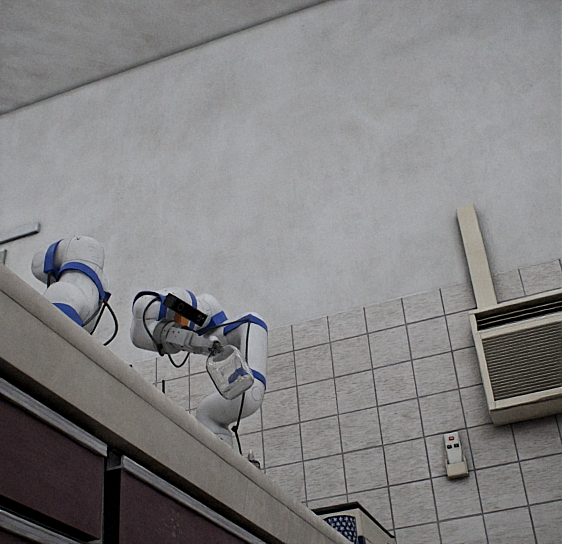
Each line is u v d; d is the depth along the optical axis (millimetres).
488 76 3661
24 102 4677
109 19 4240
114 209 4062
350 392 3157
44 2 4118
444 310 3187
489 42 3752
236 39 4350
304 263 3522
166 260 3792
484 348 2904
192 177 3983
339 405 3147
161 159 4114
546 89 3521
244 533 1392
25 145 4536
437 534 2796
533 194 3301
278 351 3351
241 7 4242
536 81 3559
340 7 4195
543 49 3628
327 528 1771
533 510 2726
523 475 2791
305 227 3610
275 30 4279
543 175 3326
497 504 2775
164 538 1133
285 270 3538
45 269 1638
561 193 3260
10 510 858
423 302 3232
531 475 2782
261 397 1926
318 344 3304
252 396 1902
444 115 3641
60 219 4161
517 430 2871
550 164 3339
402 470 2943
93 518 980
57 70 4499
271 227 3674
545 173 3328
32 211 4261
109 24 4267
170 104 4284
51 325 951
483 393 2976
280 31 4263
